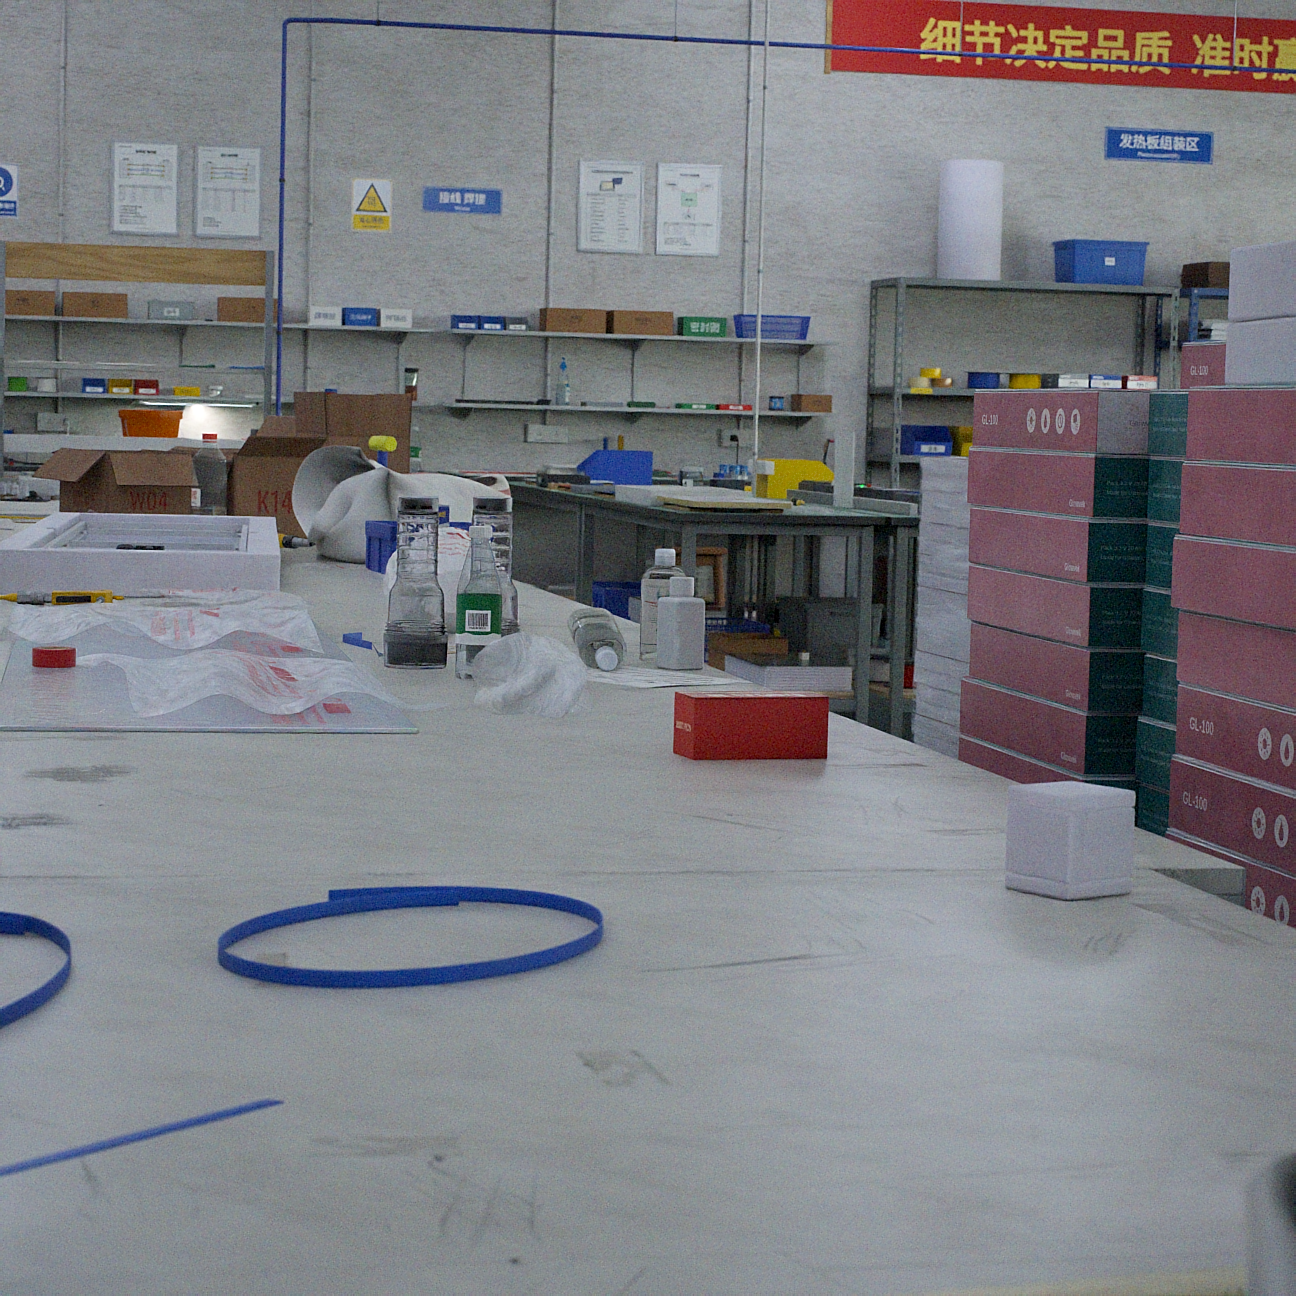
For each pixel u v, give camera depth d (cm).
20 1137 156.7
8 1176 148.9
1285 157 1586.8
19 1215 141.8
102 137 1456.9
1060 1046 186.4
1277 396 322.0
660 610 452.5
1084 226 1566.2
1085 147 1562.9
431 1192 147.9
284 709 363.7
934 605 739.0
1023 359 1565.0
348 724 356.4
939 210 1523.8
